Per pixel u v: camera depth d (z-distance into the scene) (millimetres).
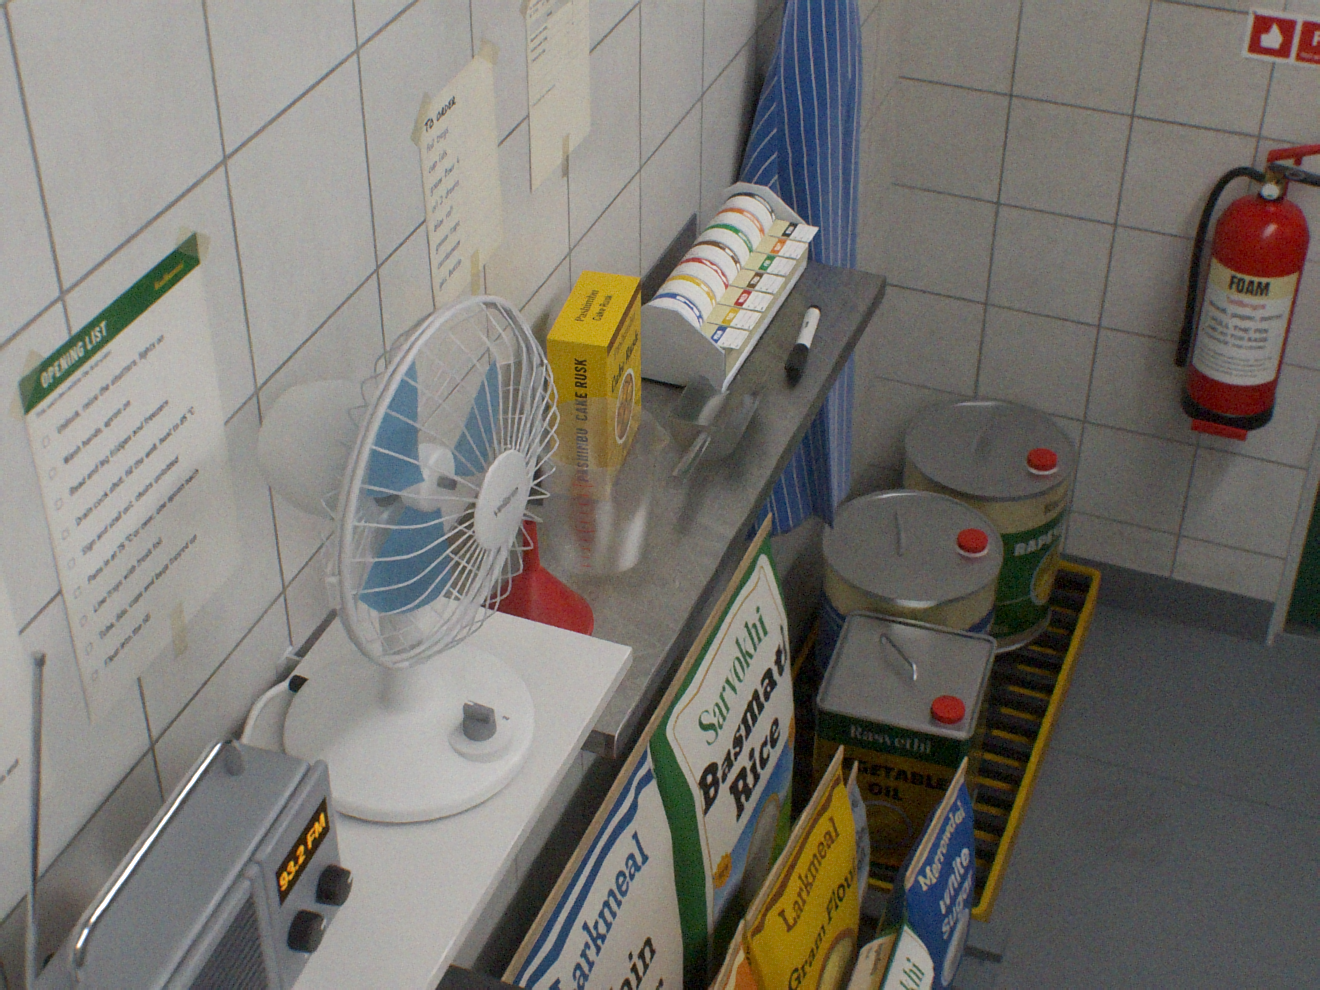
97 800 1492
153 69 1349
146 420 1437
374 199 1693
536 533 1868
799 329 2358
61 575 1379
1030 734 3449
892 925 2706
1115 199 3374
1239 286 3191
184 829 1337
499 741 1566
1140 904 3258
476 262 1918
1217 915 3239
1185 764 3511
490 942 2410
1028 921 3230
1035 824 3398
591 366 1998
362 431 1319
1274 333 3236
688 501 2094
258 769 1382
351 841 1525
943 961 2785
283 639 1718
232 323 1520
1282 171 3124
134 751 1526
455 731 1575
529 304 2070
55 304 1305
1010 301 3558
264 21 1466
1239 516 3629
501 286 1991
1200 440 3571
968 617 3215
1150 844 3362
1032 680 3538
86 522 1394
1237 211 3171
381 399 1319
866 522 3326
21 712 1371
